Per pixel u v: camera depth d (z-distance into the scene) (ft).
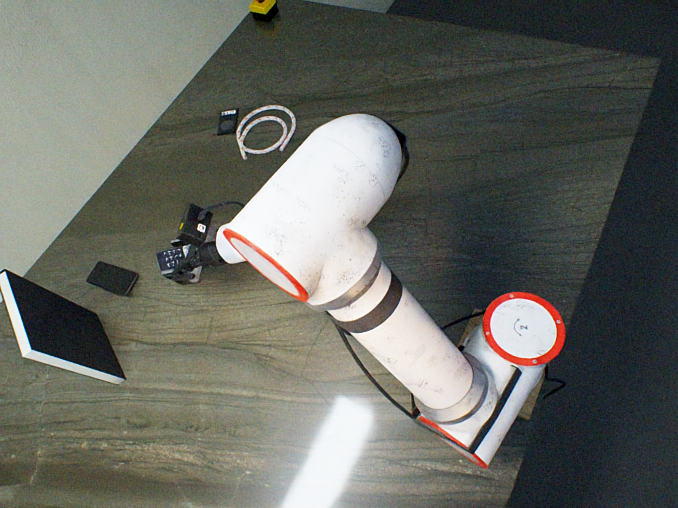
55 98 3.959
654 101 6.697
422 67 4.121
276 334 3.152
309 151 1.446
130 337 3.378
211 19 5.152
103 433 3.061
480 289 3.010
